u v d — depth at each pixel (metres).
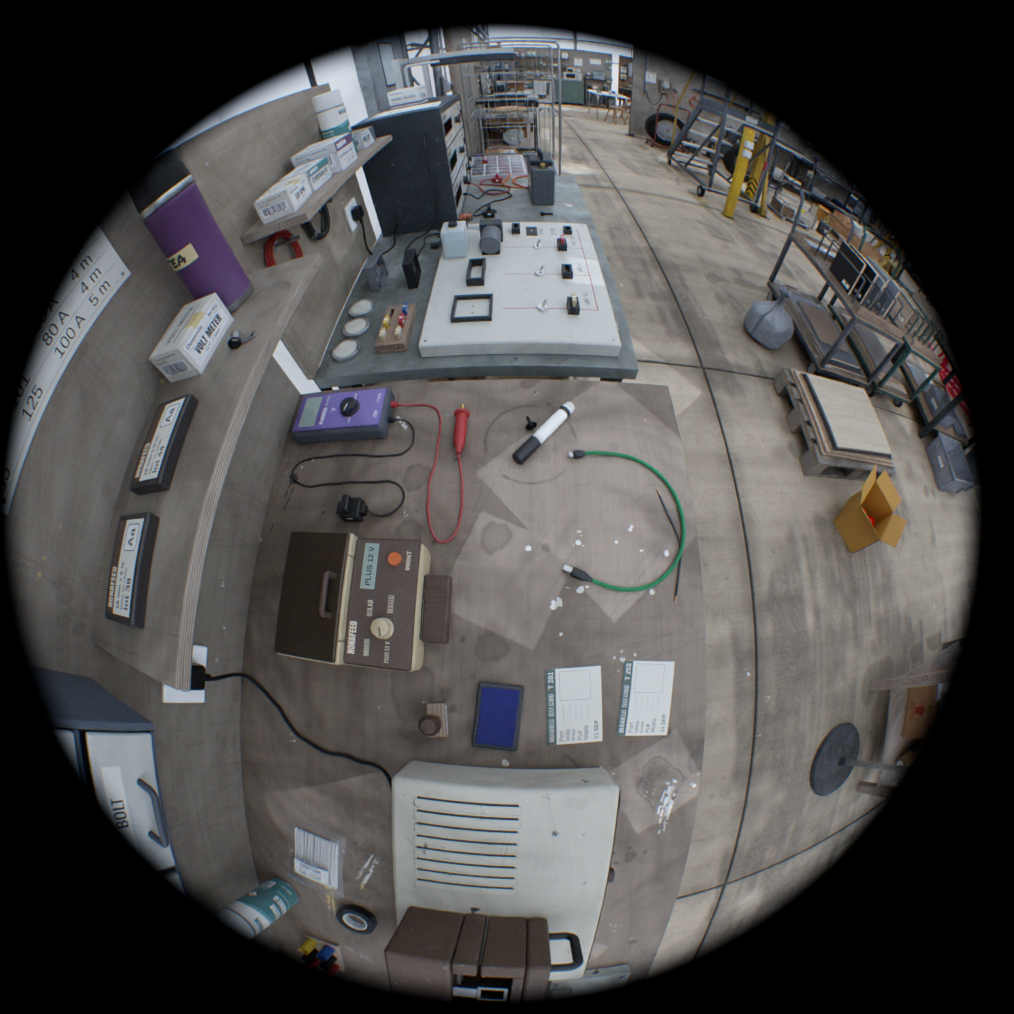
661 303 1.931
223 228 0.368
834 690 1.091
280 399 0.611
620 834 0.374
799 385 1.479
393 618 0.443
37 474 0.153
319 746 0.448
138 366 0.283
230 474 0.491
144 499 0.268
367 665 0.425
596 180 2.746
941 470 1.265
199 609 0.414
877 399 1.621
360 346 0.775
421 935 0.214
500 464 0.585
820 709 1.075
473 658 0.486
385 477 0.593
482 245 0.793
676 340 1.810
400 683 0.479
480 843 0.315
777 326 1.580
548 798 0.333
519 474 0.577
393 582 0.459
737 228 2.400
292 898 0.315
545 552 0.531
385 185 0.793
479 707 0.451
